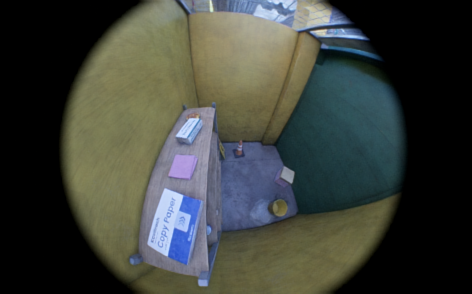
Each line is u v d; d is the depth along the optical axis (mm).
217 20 431
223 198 1539
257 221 1290
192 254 209
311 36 402
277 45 696
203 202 362
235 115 1739
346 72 397
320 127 981
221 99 1430
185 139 539
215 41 669
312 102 1036
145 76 281
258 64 965
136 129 307
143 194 320
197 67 933
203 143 596
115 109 168
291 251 332
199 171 468
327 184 850
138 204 267
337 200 631
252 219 1315
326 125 870
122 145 226
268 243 559
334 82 563
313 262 152
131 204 225
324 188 890
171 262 160
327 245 210
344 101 524
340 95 548
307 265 154
